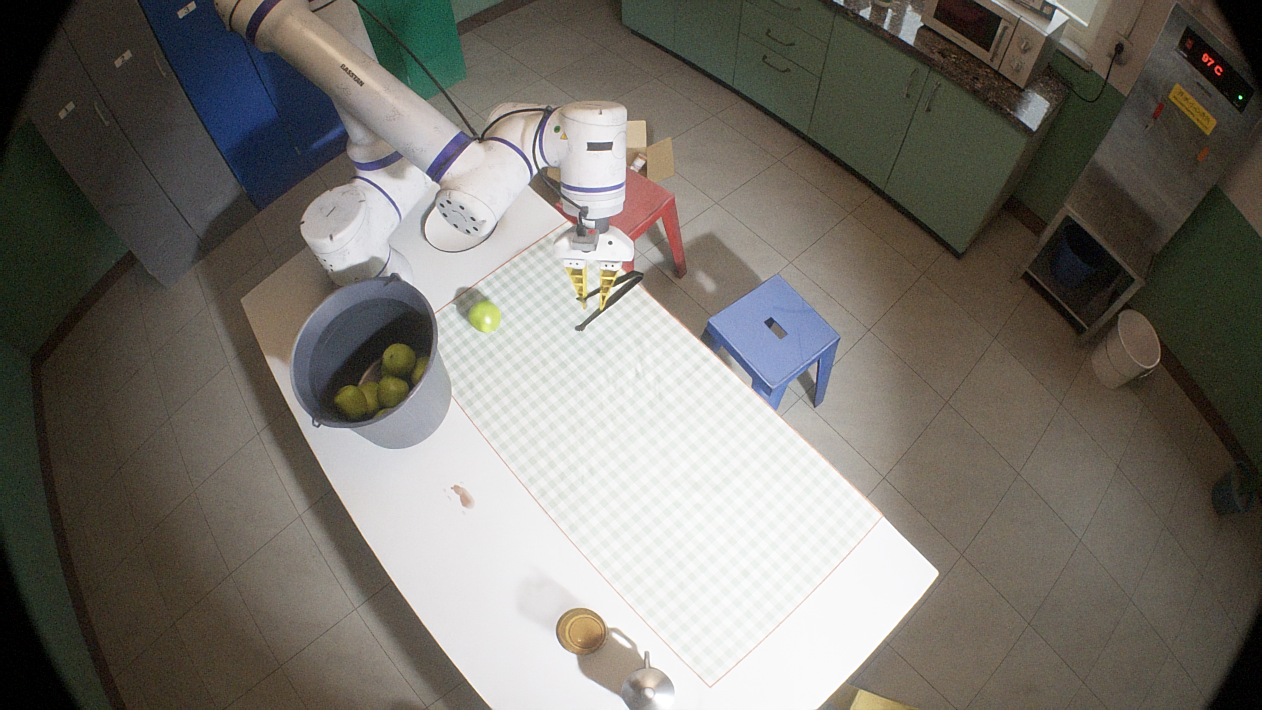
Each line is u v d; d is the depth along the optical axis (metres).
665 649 1.005
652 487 1.151
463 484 1.154
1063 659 1.536
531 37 3.080
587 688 0.970
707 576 1.068
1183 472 1.822
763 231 2.384
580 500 1.140
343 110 1.033
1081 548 1.728
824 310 2.210
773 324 2.183
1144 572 1.644
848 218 2.422
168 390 2.063
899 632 1.656
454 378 1.261
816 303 2.224
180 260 2.271
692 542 1.100
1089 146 1.883
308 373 1.058
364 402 1.132
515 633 1.017
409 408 1.051
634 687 0.878
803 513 1.121
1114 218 1.792
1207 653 1.401
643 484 1.154
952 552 1.769
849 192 2.493
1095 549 1.719
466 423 1.214
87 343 2.186
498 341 1.302
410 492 1.143
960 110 1.804
